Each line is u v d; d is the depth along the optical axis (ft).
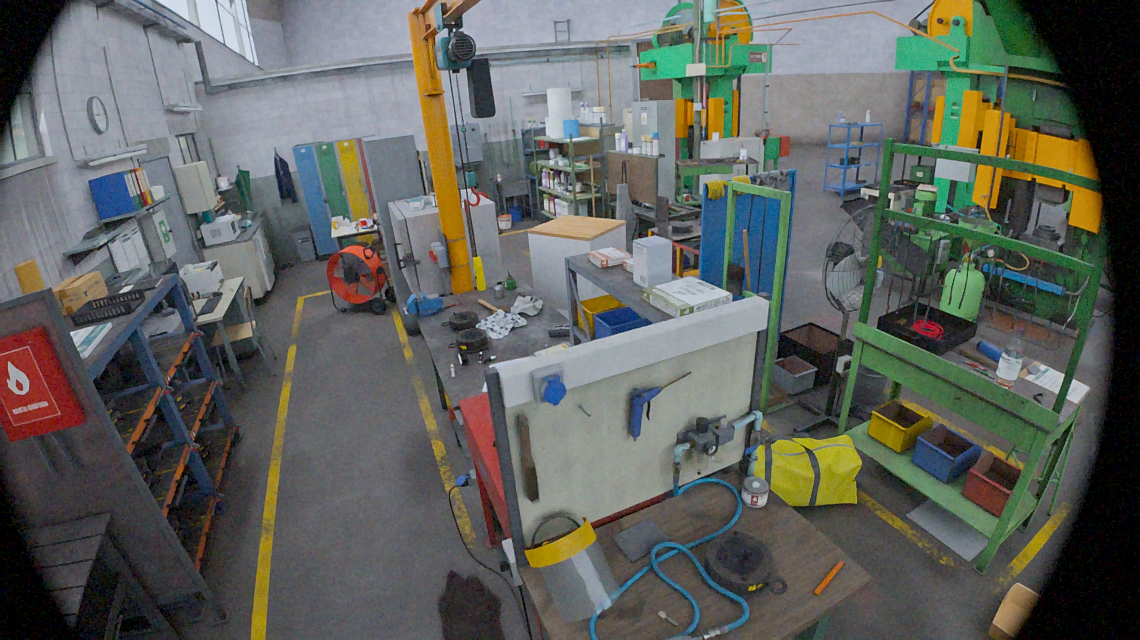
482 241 13.353
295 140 25.313
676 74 27.294
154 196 13.280
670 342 4.343
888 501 8.421
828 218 25.331
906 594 6.724
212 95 23.043
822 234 22.923
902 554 7.375
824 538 4.655
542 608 4.328
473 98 8.407
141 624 7.162
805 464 8.411
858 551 7.584
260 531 9.164
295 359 15.888
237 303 15.542
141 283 9.634
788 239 12.901
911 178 29.183
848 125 28.270
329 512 9.564
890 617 6.448
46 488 5.622
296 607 7.589
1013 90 12.548
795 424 10.738
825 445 8.487
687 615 4.120
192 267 15.170
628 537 4.937
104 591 5.765
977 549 7.119
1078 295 12.222
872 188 16.864
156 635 6.418
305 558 8.527
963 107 21.246
